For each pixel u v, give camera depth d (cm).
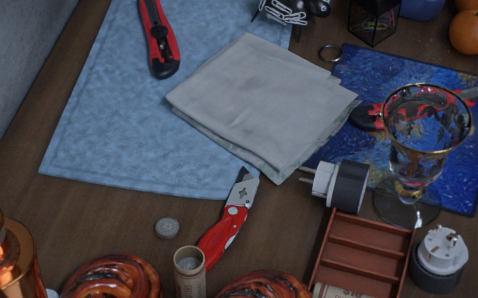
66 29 119.2
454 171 104.2
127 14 120.4
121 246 98.0
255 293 88.0
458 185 102.9
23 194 102.4
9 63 106.5
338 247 97.4
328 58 115.8
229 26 119.0
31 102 111.2
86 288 89.7
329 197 98.1
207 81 110.7
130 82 112.7
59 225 99.7
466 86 112.5
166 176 103.4
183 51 116.1
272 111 108.5
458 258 91.6
